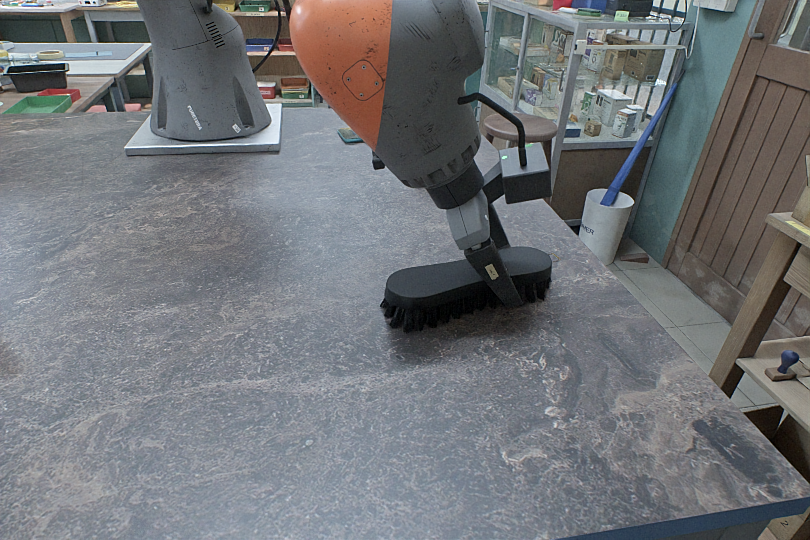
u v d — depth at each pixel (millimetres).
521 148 506
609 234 2230
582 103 2472
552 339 552
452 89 459
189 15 903
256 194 833
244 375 493
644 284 2216
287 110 1231
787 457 1266
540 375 506
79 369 493
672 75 2149
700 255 2128
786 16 1697
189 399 466
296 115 1200
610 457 428
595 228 2239
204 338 536
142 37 4131
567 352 536
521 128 495
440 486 400
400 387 487
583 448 434
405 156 483
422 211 800
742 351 1119
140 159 943
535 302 608
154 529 364
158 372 493
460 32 425
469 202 529
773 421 1266
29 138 1016
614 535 381
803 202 953
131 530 363
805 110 1639
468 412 463
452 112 468
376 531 368
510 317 582
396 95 437
